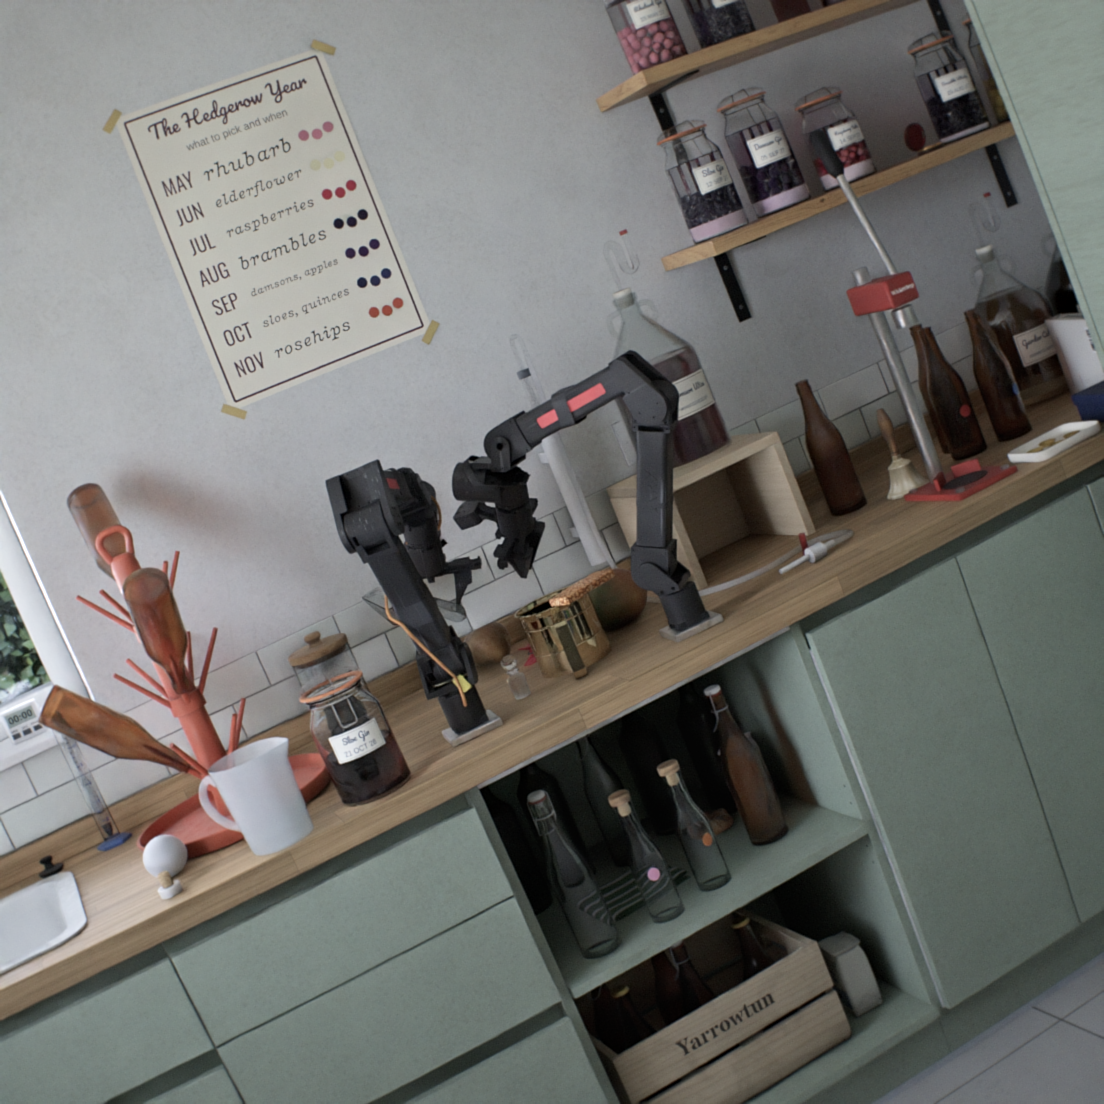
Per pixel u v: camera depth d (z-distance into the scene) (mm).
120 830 2851
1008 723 2770
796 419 3284
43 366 2810
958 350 3408
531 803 2573
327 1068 2392
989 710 2756
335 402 2984
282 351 2948
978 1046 2823
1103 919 2921
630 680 2514
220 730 2922
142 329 2865
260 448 2941
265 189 2929
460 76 3045
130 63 2842
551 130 3107
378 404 3011
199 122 2886
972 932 2759
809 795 2865
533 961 2495
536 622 2689
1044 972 2880
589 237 3138
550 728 2474
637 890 2791
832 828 2723
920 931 2729
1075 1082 2585
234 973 2343
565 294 3125
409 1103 2442
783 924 3251
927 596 2709
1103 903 2853
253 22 2913
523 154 3090
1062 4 2372
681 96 3195
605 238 3149
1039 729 2792
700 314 3218
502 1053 2491
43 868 2807
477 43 3054
